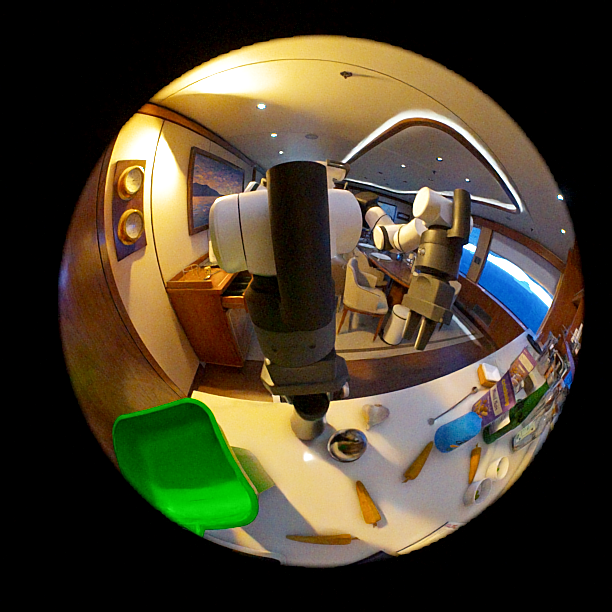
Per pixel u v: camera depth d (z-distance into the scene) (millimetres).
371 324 2118
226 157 1096
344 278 1968
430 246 219
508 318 1476
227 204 84
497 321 1730
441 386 386
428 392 374
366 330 2005
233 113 482
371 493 154
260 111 549
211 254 1093
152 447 59
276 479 178
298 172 60
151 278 591
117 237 260
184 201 754
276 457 222
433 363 1563
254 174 2048
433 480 142
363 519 94
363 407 312
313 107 561
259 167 2101
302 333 128
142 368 156
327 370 178
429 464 186
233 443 225
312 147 1406
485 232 1975
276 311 116
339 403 355
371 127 755
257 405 321
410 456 219
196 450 95
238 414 289
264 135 998
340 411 336
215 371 1232
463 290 2642
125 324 129
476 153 389
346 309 1743
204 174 851
